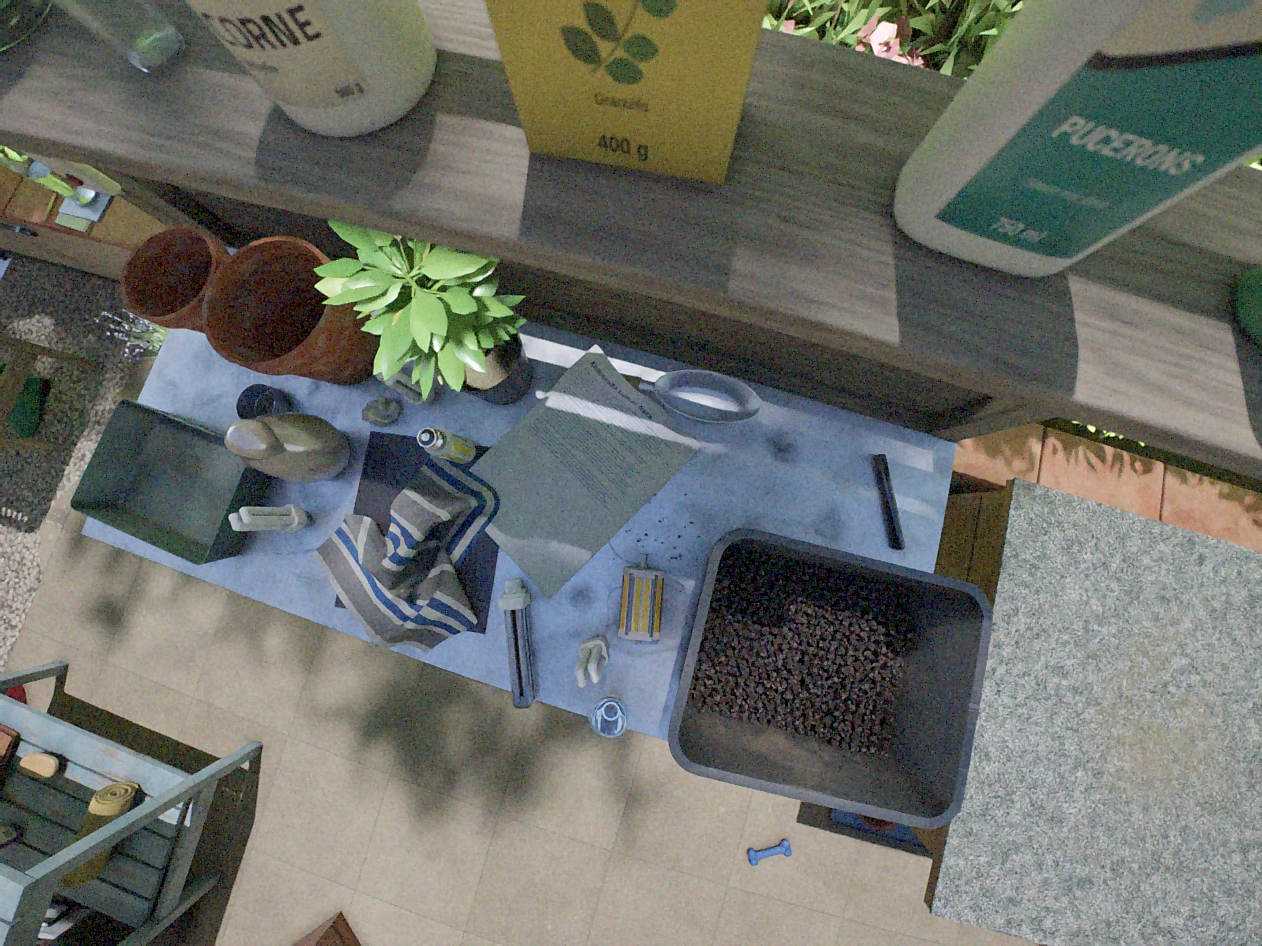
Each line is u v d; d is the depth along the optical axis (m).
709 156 0.173
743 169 0.189
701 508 0.545
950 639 0.428
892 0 0.714
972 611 0.410
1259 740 0.687
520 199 0.187
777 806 1.246
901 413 0.562
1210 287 0.179
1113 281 0.180
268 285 0.486
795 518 0.542
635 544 0.539
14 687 1.285
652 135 0.169
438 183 0.189
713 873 1.220
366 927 1.202
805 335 0.192
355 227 0.315
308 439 0.472
